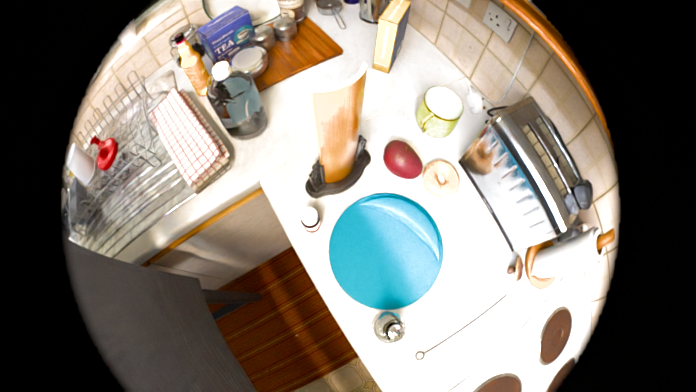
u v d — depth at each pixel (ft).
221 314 3.804
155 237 1.831
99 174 2.013
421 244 1.812
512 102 1.918
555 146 1.388
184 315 1.685
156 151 2.044
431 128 1.889
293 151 2.018
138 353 0.939
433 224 1.850
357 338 1.662
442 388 1.543
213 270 3.269
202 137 1.795
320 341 4.362
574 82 1.104
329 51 2.267
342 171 1.782
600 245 0.997
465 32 1.899
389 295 1.722
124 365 0.742
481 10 1.538
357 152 1.786
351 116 1.258
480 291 1.735
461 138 2.063
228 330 4.377
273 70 2.204
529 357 1.537
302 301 4.552
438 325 1.678
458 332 1.659
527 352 1.552
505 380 1.459
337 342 4.359
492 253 1.808
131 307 1.103
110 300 0.925
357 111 1.273
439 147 2.035
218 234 2.471
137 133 2.114
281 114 2.112
